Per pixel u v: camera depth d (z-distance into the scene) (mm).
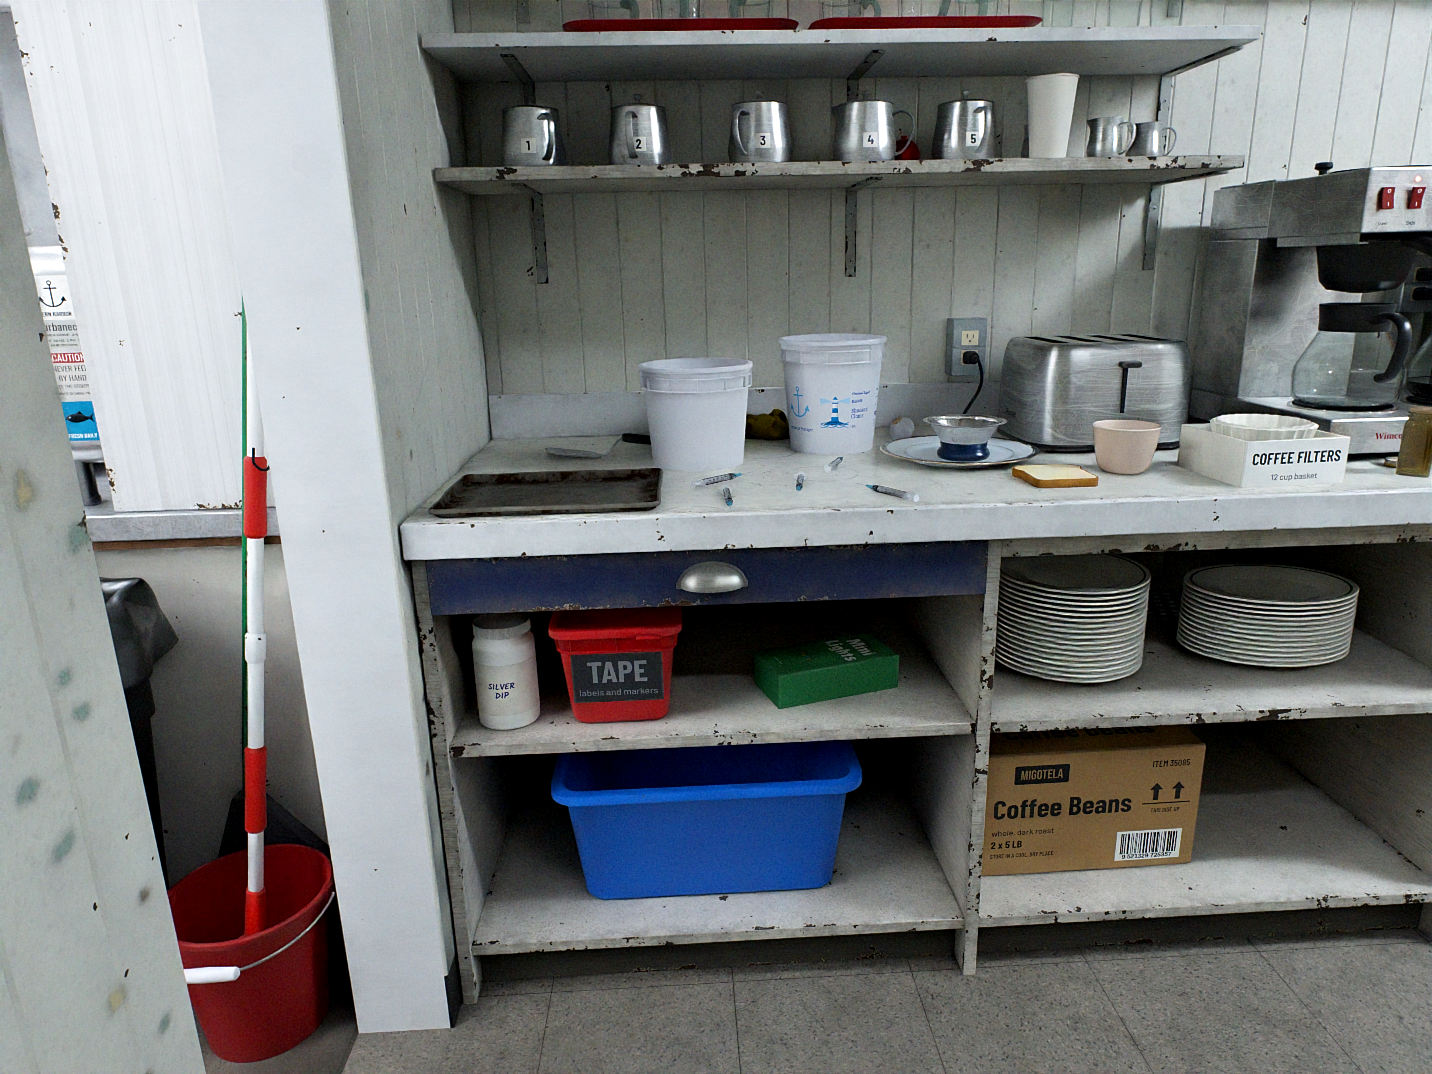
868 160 1637
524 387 1921
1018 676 1611
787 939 1595
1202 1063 1392
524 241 1844
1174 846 1664
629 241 1855
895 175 1607
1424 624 1623
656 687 1449
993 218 1882
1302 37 1821
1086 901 1584
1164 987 1539
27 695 555
